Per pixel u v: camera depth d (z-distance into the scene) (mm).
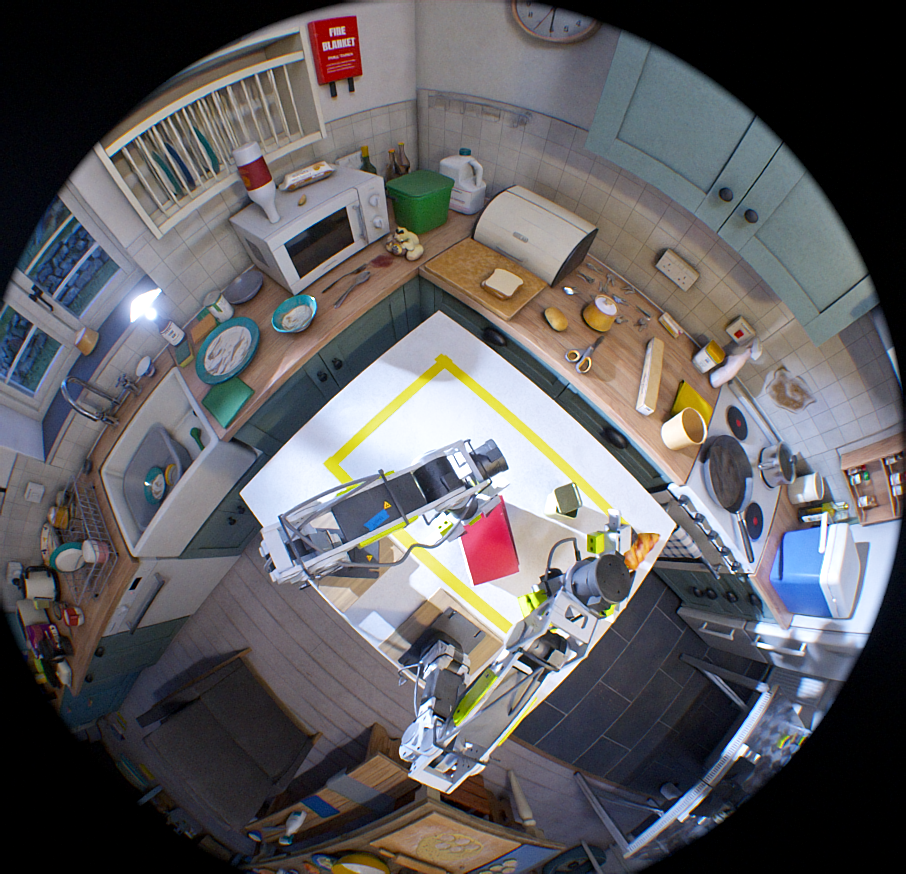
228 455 862
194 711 699
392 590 735
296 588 1502
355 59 409
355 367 1182
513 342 981
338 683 1364
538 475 819
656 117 266
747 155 183
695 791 455
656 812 788
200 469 778
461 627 694
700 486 768
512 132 710
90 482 691
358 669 1394
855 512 480
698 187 345
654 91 207
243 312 896
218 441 788
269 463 812
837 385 426
